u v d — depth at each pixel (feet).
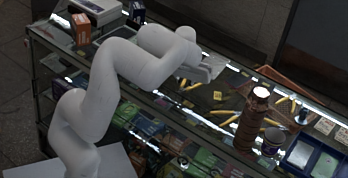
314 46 10.122
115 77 3.136
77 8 5.965
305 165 4.207
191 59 3.966
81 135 3.162
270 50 10.950
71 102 3.245
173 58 3.200
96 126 3.124
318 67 10.296
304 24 10.035
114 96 3.075
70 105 3.233
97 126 3.127
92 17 6.042
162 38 3.334
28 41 5.758
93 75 3.038
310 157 4.359
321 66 10.232
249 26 11.029
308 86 10.761
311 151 4.395
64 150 3.269
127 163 4.449
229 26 11.427
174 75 4.896
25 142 7.720
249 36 11.167
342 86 10.101
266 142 4.165
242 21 11.096
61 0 7.802
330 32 9.702
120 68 3.112
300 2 9.849
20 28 10.964
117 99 3.115
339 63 9.896
